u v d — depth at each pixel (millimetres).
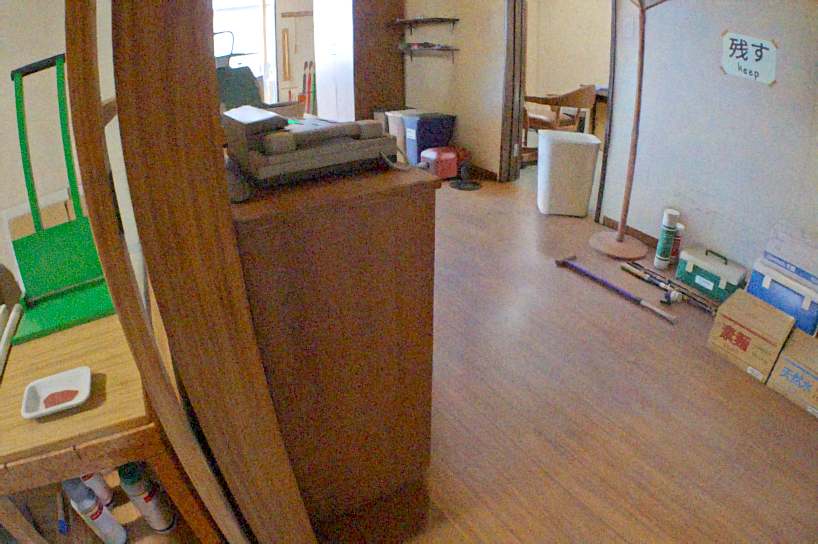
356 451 922
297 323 720
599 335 1667
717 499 933
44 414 529
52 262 840
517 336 1680
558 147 2586
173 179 466
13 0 1061
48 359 667
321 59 4362
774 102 1498
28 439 484
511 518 991
